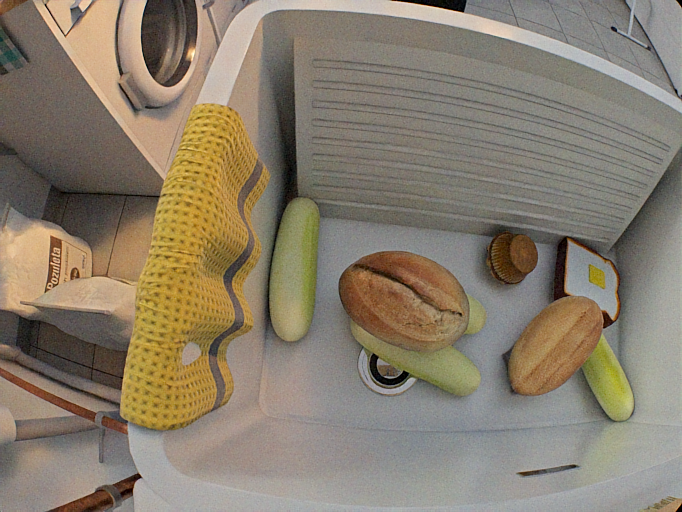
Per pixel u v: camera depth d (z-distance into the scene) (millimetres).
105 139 817
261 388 453
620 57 1453
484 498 186
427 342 368
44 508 227
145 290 206
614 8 1636
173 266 210
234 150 259
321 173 452
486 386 456
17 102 610
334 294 490
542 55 283
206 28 1112
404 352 419
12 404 500
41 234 834
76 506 171
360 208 499
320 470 244
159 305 203
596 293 443
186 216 219
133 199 1166
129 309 772
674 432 247
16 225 764
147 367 193
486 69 318
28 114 668
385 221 514
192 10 920
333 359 467
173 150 1096
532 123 357
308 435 362
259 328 430
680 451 180
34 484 264
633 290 446
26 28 397
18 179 918
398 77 342
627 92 284
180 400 201
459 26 278
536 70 304
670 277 361
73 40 506
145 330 198
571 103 325
